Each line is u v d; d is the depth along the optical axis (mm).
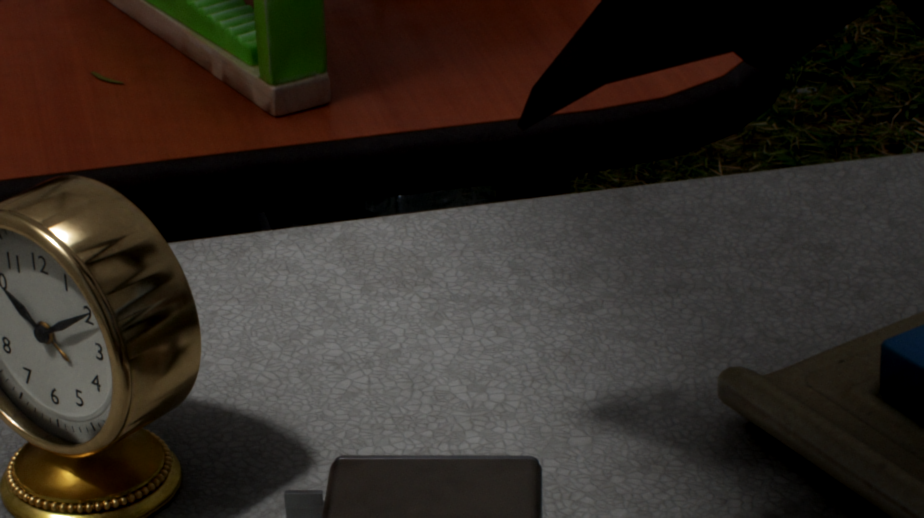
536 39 778
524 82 746
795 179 673
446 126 719
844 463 502
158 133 726
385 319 611
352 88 749
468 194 2405
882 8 2805
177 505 538
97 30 807
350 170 712
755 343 590
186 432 566
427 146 715
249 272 639
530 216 660
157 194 705
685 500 528
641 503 528
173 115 737
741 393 531
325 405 574
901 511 489
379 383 582
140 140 722
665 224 652
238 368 592
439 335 602
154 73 769
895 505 490
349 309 617
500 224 657
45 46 796
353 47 780
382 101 739
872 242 636
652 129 726
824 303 607
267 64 724
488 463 489
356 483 485
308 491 501
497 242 647
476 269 633
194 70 770
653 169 2436
